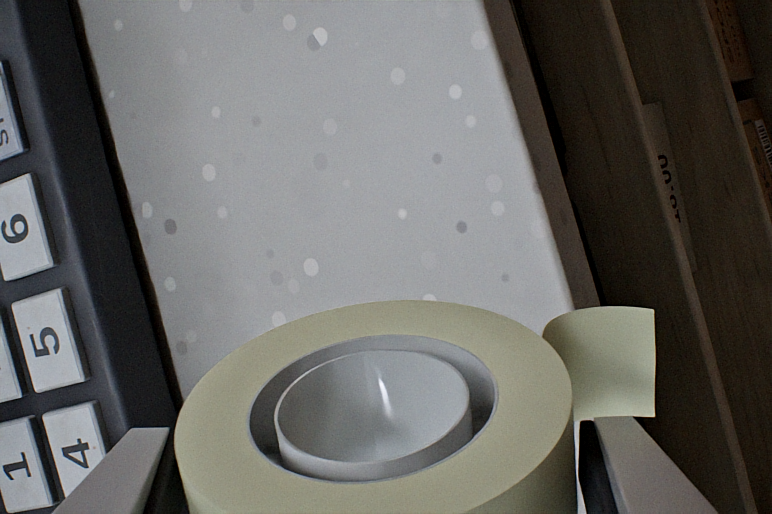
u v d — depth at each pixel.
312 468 0.166
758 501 0.922
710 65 0.888
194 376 0.512
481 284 0.447
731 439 0.683
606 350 0.192
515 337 0.184
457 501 0.154
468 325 0.189
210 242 0.498
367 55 0.454
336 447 0.191
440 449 0.166
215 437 0.172
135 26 0.499
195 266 0.503
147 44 0.497
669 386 0.691
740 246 0.899
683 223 0.911
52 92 0.487
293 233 0.480
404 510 0.153
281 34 0.469
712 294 0.914
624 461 0.165
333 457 0.191
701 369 0.681
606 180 0.689
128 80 0.505
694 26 0.889
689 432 0.690
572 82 0.689
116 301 0.494
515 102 0.434
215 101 0.487
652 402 0.195
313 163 0.471
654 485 0.157
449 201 0.448
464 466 0.159
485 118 0.437
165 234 0.508
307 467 0.167
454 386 0.180
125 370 0.490
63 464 0.498
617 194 0.688
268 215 0.484
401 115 0.451
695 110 0.899
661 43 0.902
